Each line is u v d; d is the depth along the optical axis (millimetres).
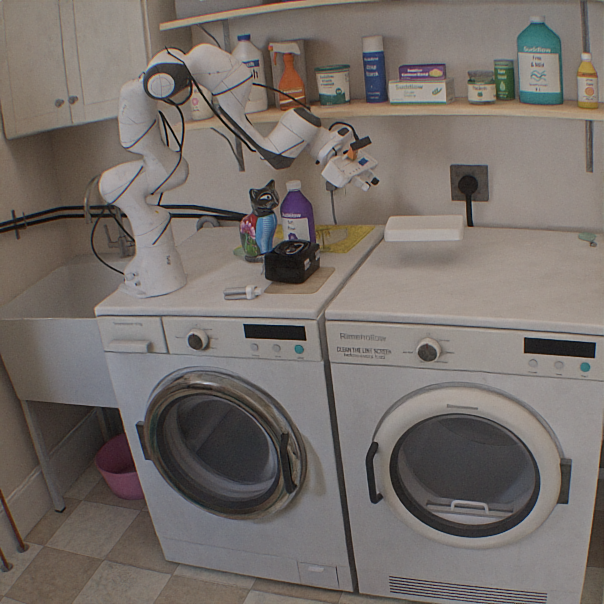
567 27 1954
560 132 2150
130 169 1842
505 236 2221
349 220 2504
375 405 1935
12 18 2039
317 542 2254
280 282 1986
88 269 2718
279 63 2130
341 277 2011
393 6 2056
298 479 2098
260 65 2131
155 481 2310
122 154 2572
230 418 2620
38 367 2391
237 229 2499
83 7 1978
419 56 2132
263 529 2287
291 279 1971
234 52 2108
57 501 2784
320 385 1947
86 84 2136
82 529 2720
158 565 2528
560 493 1891
